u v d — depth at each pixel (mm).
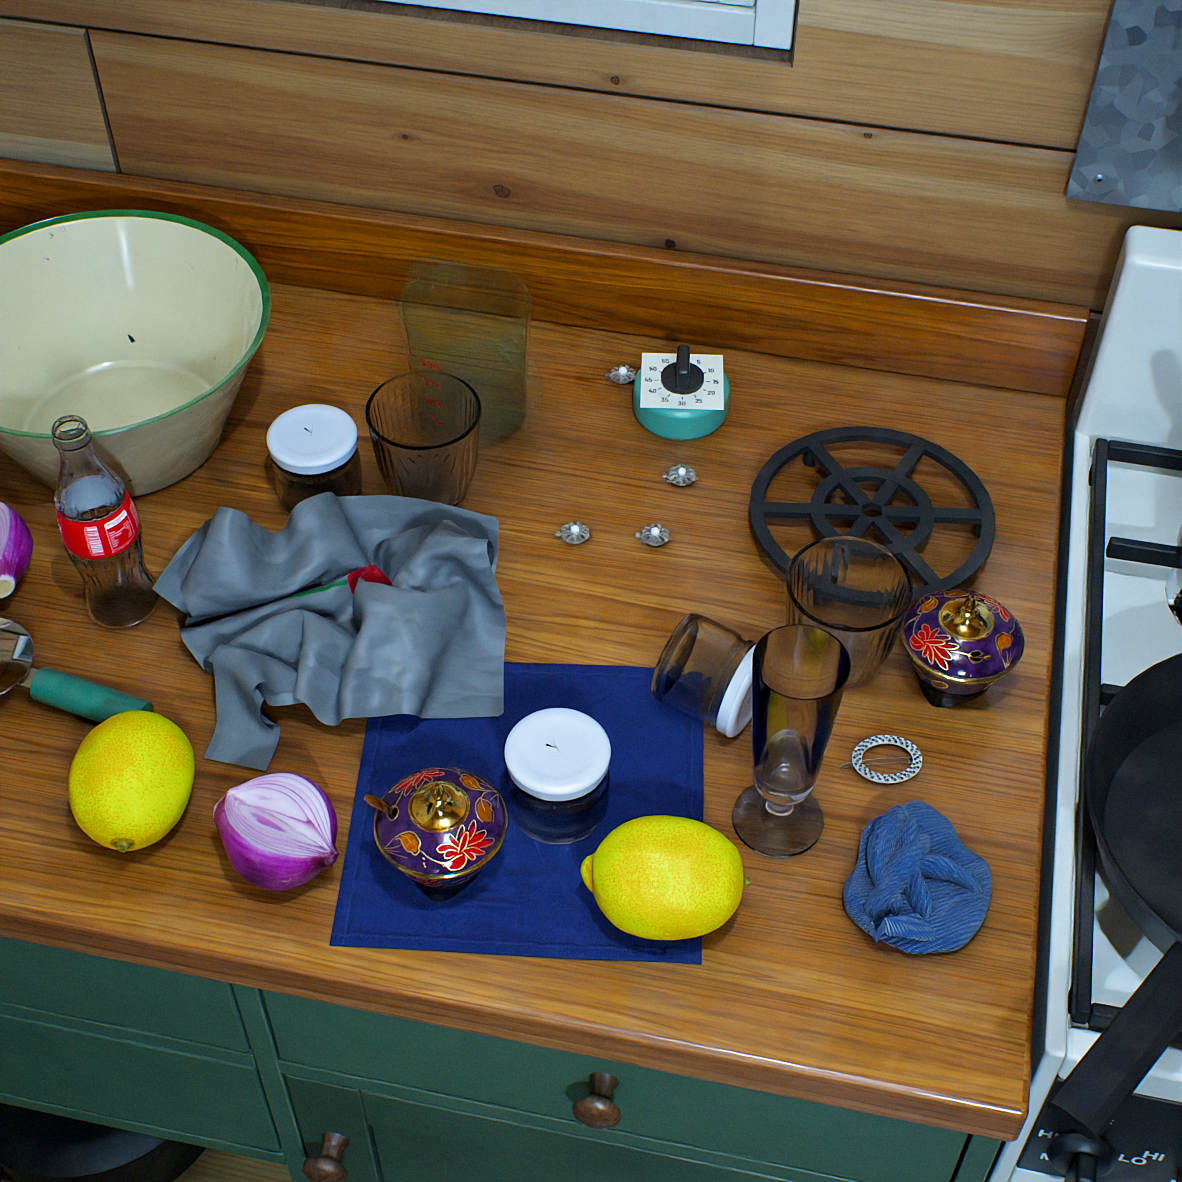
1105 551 1279
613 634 1214
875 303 1350
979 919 1043
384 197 1404
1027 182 1267
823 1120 1085
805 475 1320
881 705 1174
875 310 1355
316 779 1131
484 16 1283
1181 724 1113
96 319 1375
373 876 1081
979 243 1314
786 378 1394
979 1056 1004
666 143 1308
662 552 1267
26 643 1177
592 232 1385
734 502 1301
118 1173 1668
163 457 1253
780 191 1318
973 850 1097
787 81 1248
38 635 1211
